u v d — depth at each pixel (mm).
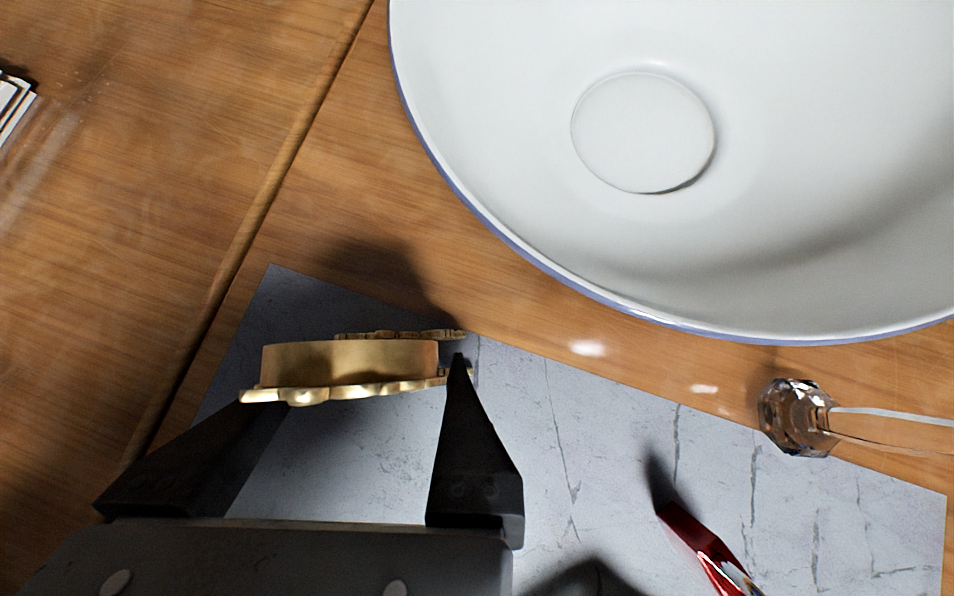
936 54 168
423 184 227
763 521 180
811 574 174
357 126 238
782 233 173
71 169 235
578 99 223
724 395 194
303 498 189
